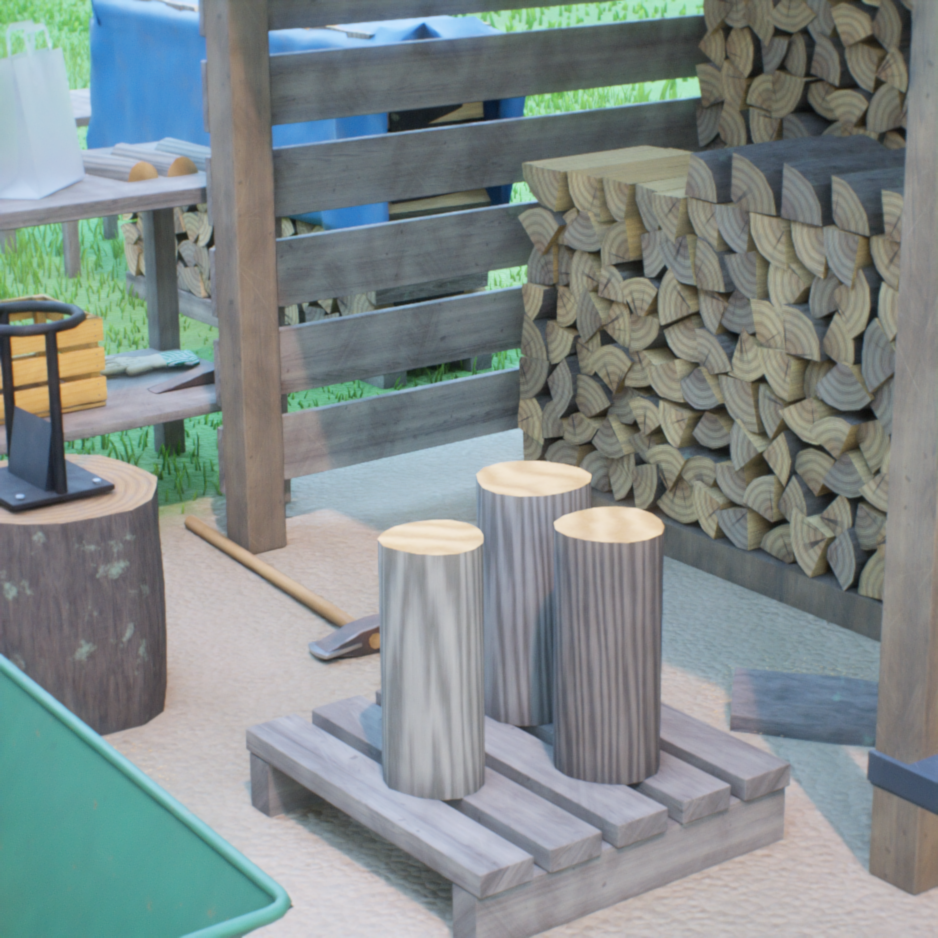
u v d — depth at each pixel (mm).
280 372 4834
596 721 3444
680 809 3420
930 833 3387
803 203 4329
